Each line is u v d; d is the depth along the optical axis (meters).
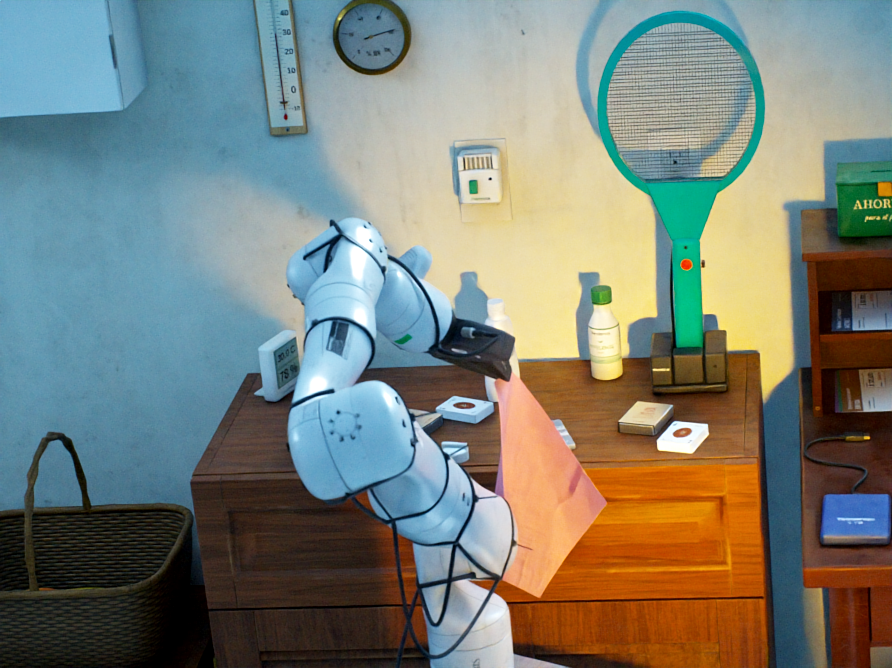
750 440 2.945
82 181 3.267
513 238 3.215
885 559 2.657
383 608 3.026
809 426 3.018
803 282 3.185
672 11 2.954
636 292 3.221
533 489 2.810
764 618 2.960
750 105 3.104
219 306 3.310
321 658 3.069
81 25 3.035
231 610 3.058
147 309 3.326
